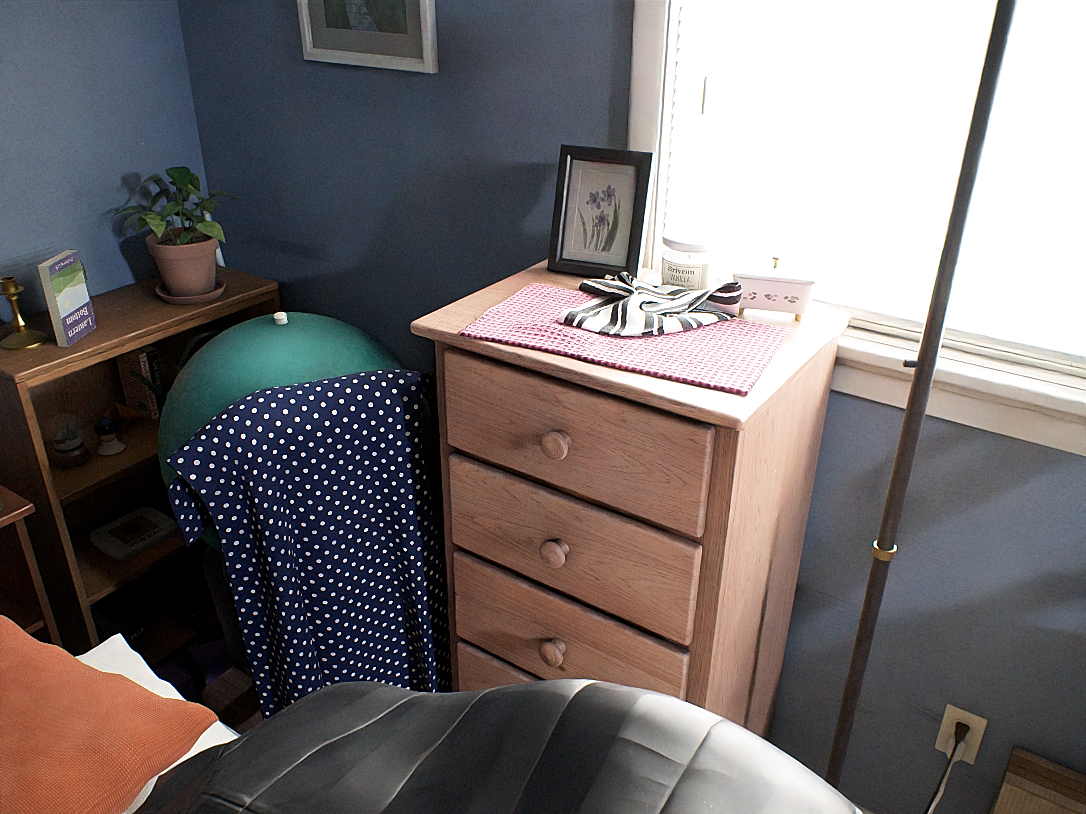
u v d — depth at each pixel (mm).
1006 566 1511
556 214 1571
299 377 1691
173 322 2029
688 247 1440
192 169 2298
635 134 1580
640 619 1383
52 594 2102
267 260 2320
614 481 1307
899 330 1506
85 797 893
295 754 625
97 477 2007
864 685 1766
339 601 1647
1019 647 1553
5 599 2036
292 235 2227
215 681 2302
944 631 1623
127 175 2158
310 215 2162
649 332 1327
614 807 496
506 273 1885
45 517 1948
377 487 1596
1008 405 1397
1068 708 1544
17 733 907
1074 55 1203
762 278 1379
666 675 1397
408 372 1578
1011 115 1272
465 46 1730
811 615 1775
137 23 2079
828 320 1412
